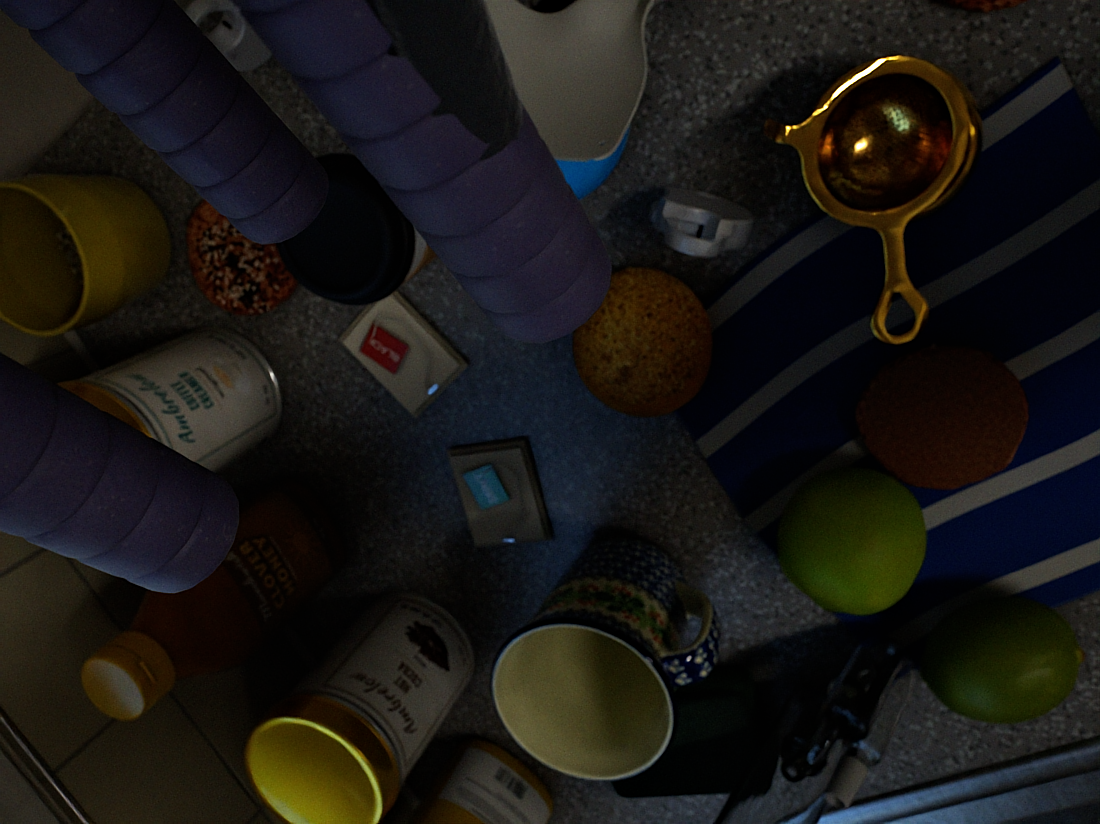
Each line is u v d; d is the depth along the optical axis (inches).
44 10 3.68
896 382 17.22
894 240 15.99
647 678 19.84
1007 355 17.14
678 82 17.26
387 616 22.61
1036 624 17.02
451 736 24.91
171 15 3.99
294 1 2.41
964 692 17.29
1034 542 18.21
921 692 20.15
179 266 22.22
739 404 19.08
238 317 22.22
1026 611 17.29
